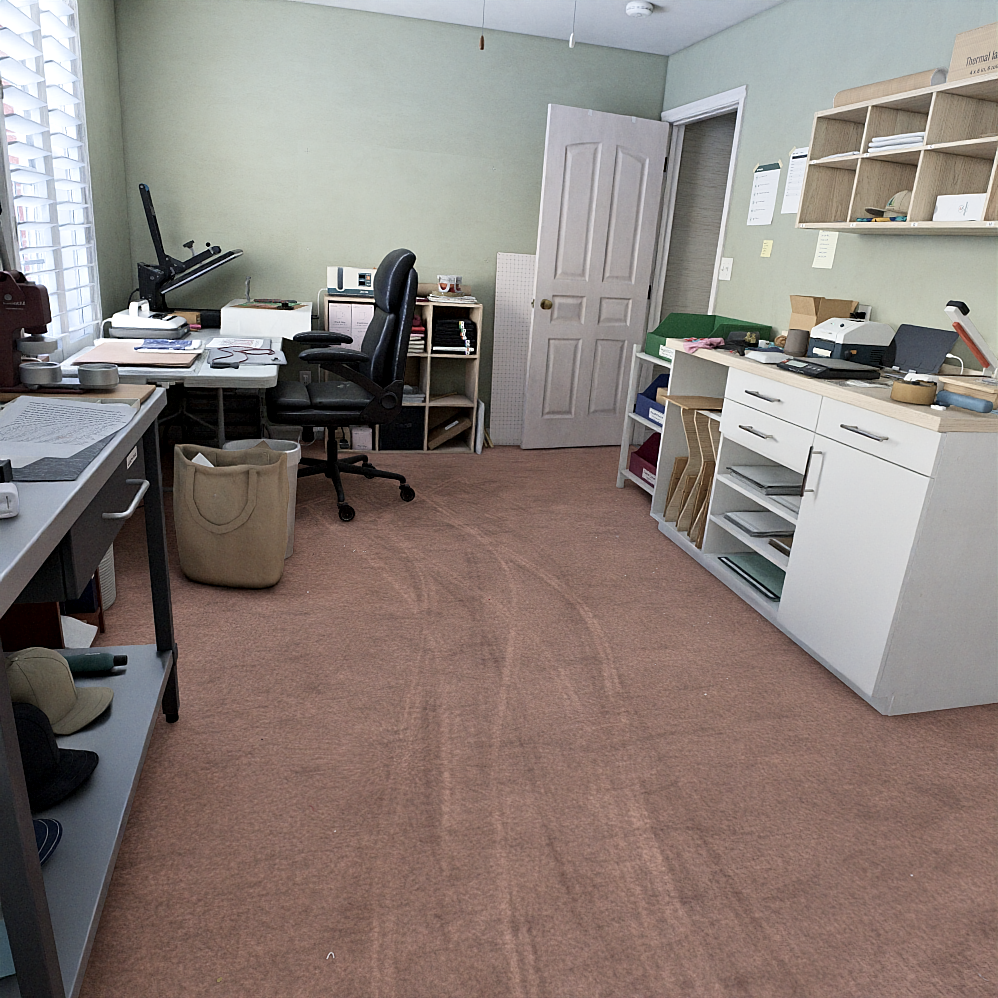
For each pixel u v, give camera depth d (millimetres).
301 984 1273
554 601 2766
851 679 2221
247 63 3963
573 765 1884
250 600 2605
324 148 4191
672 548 3357
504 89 4319
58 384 1509
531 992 1289
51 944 930
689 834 1679
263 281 4341
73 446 1204
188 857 1517
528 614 2653
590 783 1823
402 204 4390
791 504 2636
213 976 1273
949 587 2076
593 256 4567
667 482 3503
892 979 1353
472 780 1805
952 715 2209
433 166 4363
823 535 2337
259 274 4323
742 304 3782
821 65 3162
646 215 4620
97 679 1715
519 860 1575
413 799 1728
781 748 2006
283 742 1889
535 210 4589
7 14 2237
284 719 1980
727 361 2817
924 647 2129
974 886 1578
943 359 2441
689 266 4951
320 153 4194
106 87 3593
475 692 2165
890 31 2780
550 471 4398
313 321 4483
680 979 1331
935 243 2609
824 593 2335
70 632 2060
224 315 3683
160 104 3926
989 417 1928
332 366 3196
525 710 2097
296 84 4053
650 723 2077
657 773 1875
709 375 3375
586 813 1723
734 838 1676
